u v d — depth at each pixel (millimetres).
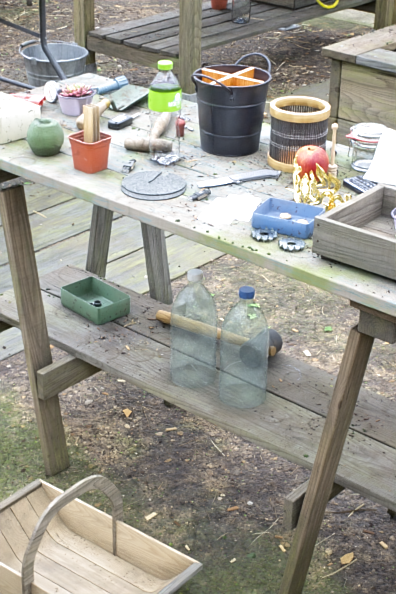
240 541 2549
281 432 2384
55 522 2524
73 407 3012
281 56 6025
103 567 2428
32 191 4315
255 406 2468
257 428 2395
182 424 2948
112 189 2256
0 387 3096
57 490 2511
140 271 3734
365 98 3781
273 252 2015
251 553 2513
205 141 2441
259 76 2464
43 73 5016
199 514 2628
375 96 3753
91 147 2294
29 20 6581
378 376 3185
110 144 2482
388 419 2436
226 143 2415
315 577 2452
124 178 2293
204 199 2221
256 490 2709
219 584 2425
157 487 2713
